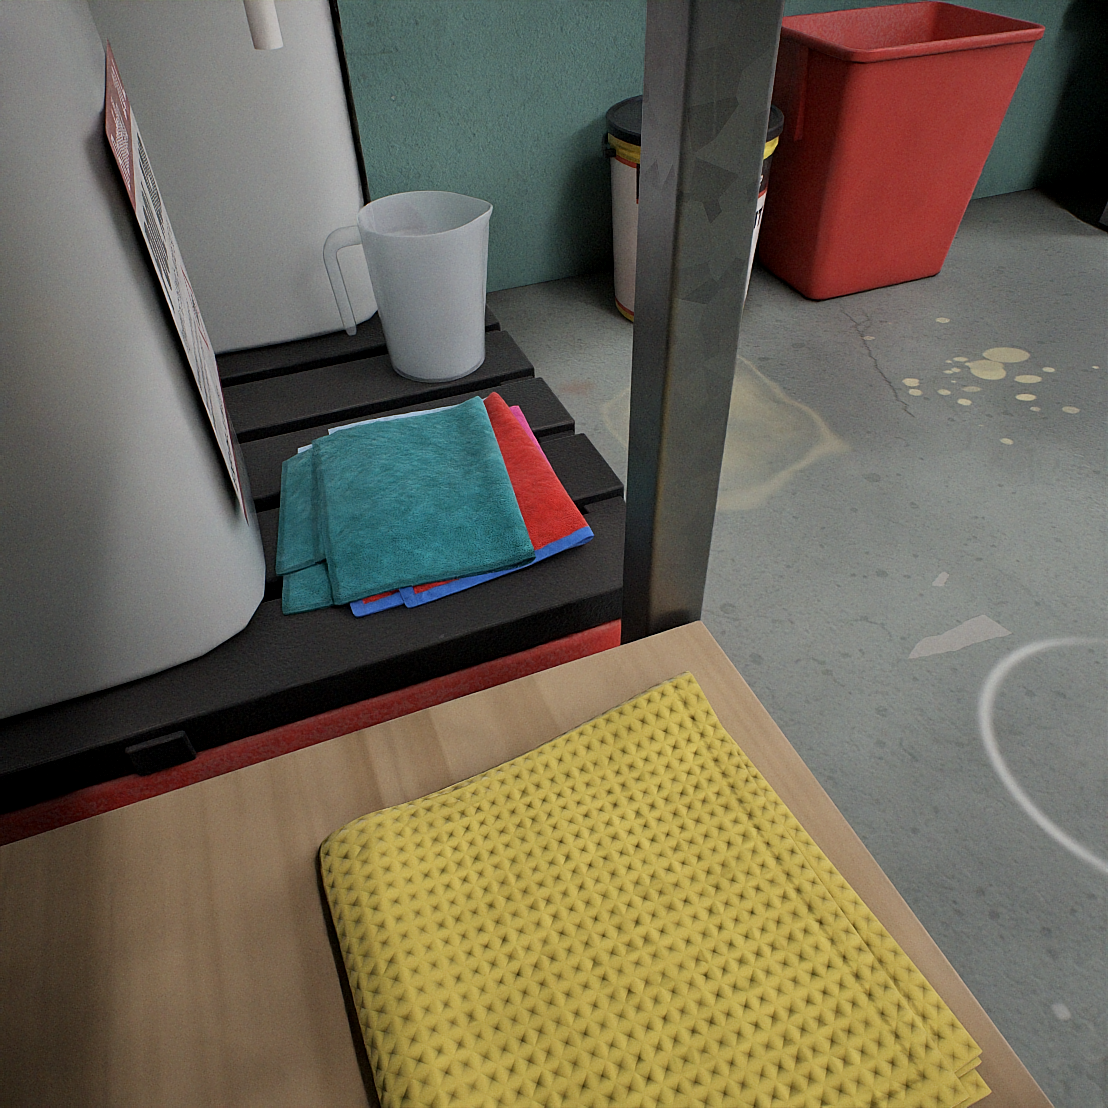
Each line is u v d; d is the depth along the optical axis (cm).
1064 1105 43.1
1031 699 62.2
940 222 109.3
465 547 51.3
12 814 43.5
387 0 89.5
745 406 92.6
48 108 30.0
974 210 134.0
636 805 30.5
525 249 113.3
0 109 28.7
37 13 29.2
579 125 105.6
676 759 31.6
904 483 81.8
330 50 63.0
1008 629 67.4
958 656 65.4
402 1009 24.7
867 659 65.4
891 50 89.2
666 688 33.0
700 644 37.5
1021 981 47.6
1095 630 67.2
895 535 76.2
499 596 50.2
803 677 64.2
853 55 89.0
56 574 39.3
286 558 52.4
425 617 49.0
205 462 42.0
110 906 29.1
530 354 102.2
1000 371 97.1
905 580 71.8
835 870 28.6
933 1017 25.1
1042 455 84.8
